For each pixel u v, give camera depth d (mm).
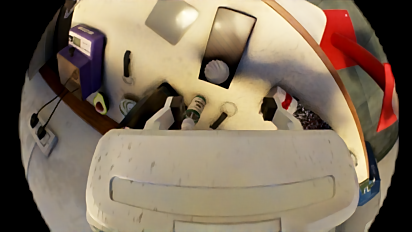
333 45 656
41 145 217
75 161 316
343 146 75
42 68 281
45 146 231
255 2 148
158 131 95
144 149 85
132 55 256
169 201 67
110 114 434
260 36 186
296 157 77
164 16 186
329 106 228
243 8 160
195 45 222
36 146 209
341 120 238
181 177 74
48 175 216
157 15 185
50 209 154
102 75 312
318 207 54
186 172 75
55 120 312
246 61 223
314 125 241
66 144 316
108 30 214
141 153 83
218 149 84
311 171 70
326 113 242
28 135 178
